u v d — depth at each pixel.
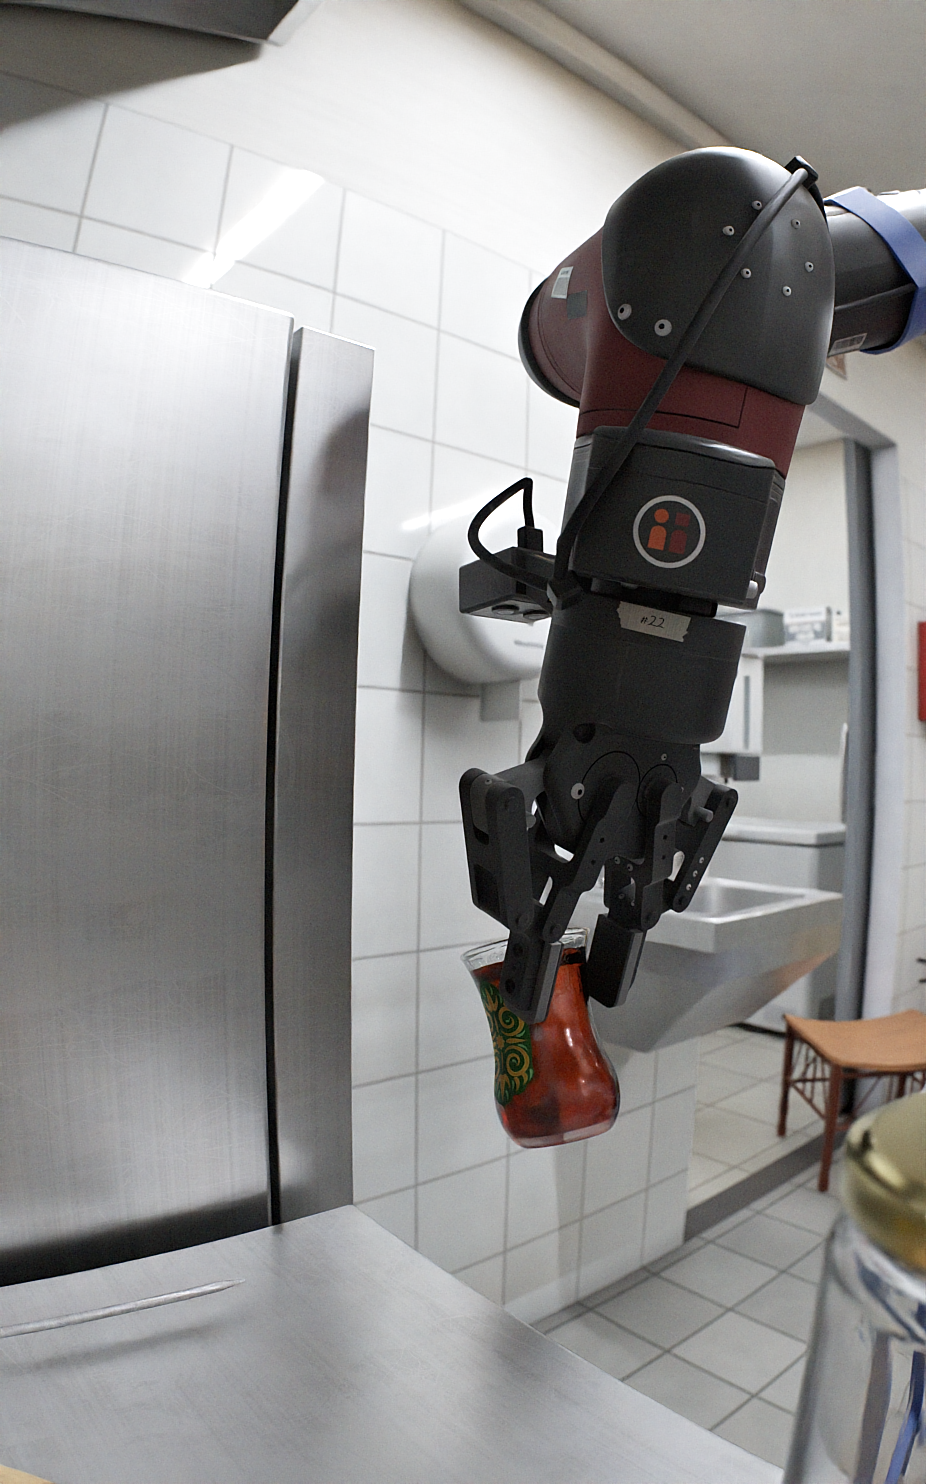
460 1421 0.227
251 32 1.094
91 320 0.310
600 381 0.310
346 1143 0.392
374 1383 0.244
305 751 0.381
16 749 0.298
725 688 0.327
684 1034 1.443
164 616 0.336
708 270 0.278
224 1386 0.234
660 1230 1.785
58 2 0.897
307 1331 0.270
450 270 1.399
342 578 0.392
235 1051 0.355
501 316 1.474
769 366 0.286
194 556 0.344
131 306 0.320
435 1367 0.255
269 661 0.368
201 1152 0.342
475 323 1.435
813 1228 1.877
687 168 0.284
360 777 1.300
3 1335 0.229
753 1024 3.612
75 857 0.313
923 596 2.626
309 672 0.382
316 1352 0.258
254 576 0.362
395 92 1.312
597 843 0.335
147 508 0.330
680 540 0.275
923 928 2.646
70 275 0.302
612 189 1.674
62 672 0.310
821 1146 2.349
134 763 0.329
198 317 0.340
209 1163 0.344
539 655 1.358
